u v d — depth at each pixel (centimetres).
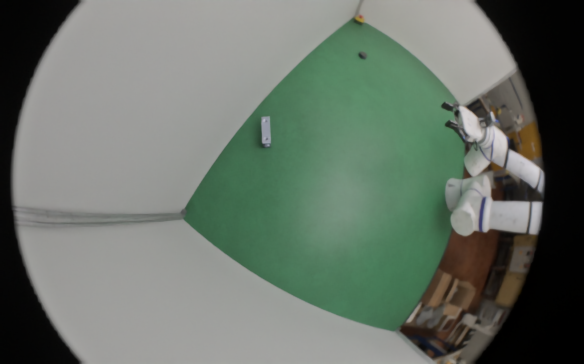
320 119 66.5
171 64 21.1
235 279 45.0
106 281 12.7
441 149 66.8
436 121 69.7
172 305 20.3
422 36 58.3
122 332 8.0
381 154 64.9
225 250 58.3
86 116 11.3
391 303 54.5
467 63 40.8
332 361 23.0
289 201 61.4
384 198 62.1
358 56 74.1
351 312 54.4
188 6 13.9
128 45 11.1
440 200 62.3
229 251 58.3
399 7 49.7
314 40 65.5
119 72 12.9
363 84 70.5
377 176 63.4
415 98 71.3
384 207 61.5
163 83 22.5
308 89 68.7
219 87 38.3
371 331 46.7
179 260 34.9
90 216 17.7
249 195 61.5
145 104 21.8
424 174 64.1
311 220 60.5
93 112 12.3
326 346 29.5
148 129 25.9
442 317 98.0
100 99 12.4
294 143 64.6
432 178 63.9
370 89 70.1
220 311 27.3
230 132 60.6
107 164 19.6
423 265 57.2
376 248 59.0
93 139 14.4
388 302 54.7
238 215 60.4
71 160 11.1
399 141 66.2
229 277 44.0
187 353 12.5
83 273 9.4
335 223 60.4
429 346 69.9
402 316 52.7
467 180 48.4
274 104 67.1
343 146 64.9
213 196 61.2
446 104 28.2
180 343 13.6
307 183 62.5
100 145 16.4
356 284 56.6
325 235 59.7
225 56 31.6
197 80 29.9
